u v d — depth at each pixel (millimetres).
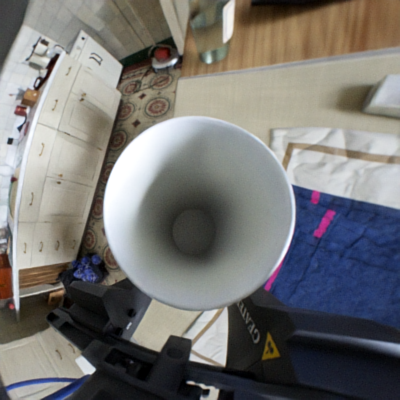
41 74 504
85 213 1393
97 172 1224
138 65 618
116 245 71
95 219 1498
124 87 880
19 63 523
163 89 581
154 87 634
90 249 1593
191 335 149
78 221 1390
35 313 1803
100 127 980
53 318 93
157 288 55
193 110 109
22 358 843
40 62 528
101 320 62
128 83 820
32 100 658
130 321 75
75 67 514
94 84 686
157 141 54
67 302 2106
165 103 634
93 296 61
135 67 657
